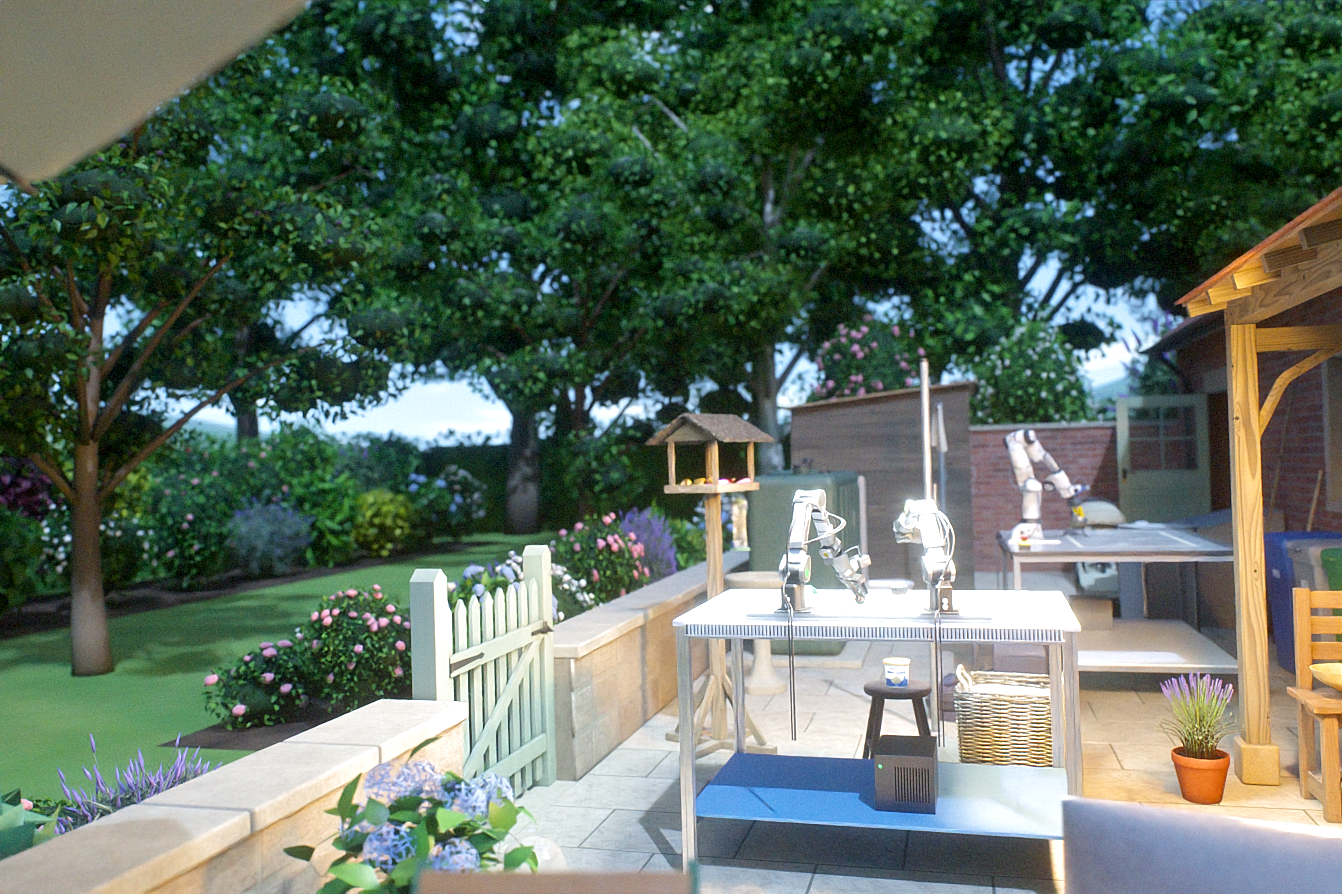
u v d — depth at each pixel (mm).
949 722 5818
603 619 5725
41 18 1115
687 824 3704
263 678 5889
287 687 5940
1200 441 11008
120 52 1132
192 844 2448
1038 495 6853
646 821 4358
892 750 3742
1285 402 8413
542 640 4869
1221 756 4459
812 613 3584
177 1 1059
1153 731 5510
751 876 3751
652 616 6127
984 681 4992
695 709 5525
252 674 5952
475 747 4185
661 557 8099
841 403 11030
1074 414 13850
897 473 10880
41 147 1440
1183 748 4538
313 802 2951
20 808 2696
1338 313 7184
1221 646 7795
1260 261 3758
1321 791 4212
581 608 6506
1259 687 4609
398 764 3394
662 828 4268
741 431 5414
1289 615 6666
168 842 2439
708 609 3955
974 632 3401
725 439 5161
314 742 3311
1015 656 5580
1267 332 4621
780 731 5737
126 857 2350
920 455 10824
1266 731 4600
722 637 3666
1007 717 4549
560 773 4948
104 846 2424
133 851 2387
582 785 4869
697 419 5278
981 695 4587
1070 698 3368
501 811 2756
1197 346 11415
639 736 5711
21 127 1387
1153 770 4847
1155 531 7474
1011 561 12982
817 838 4108
